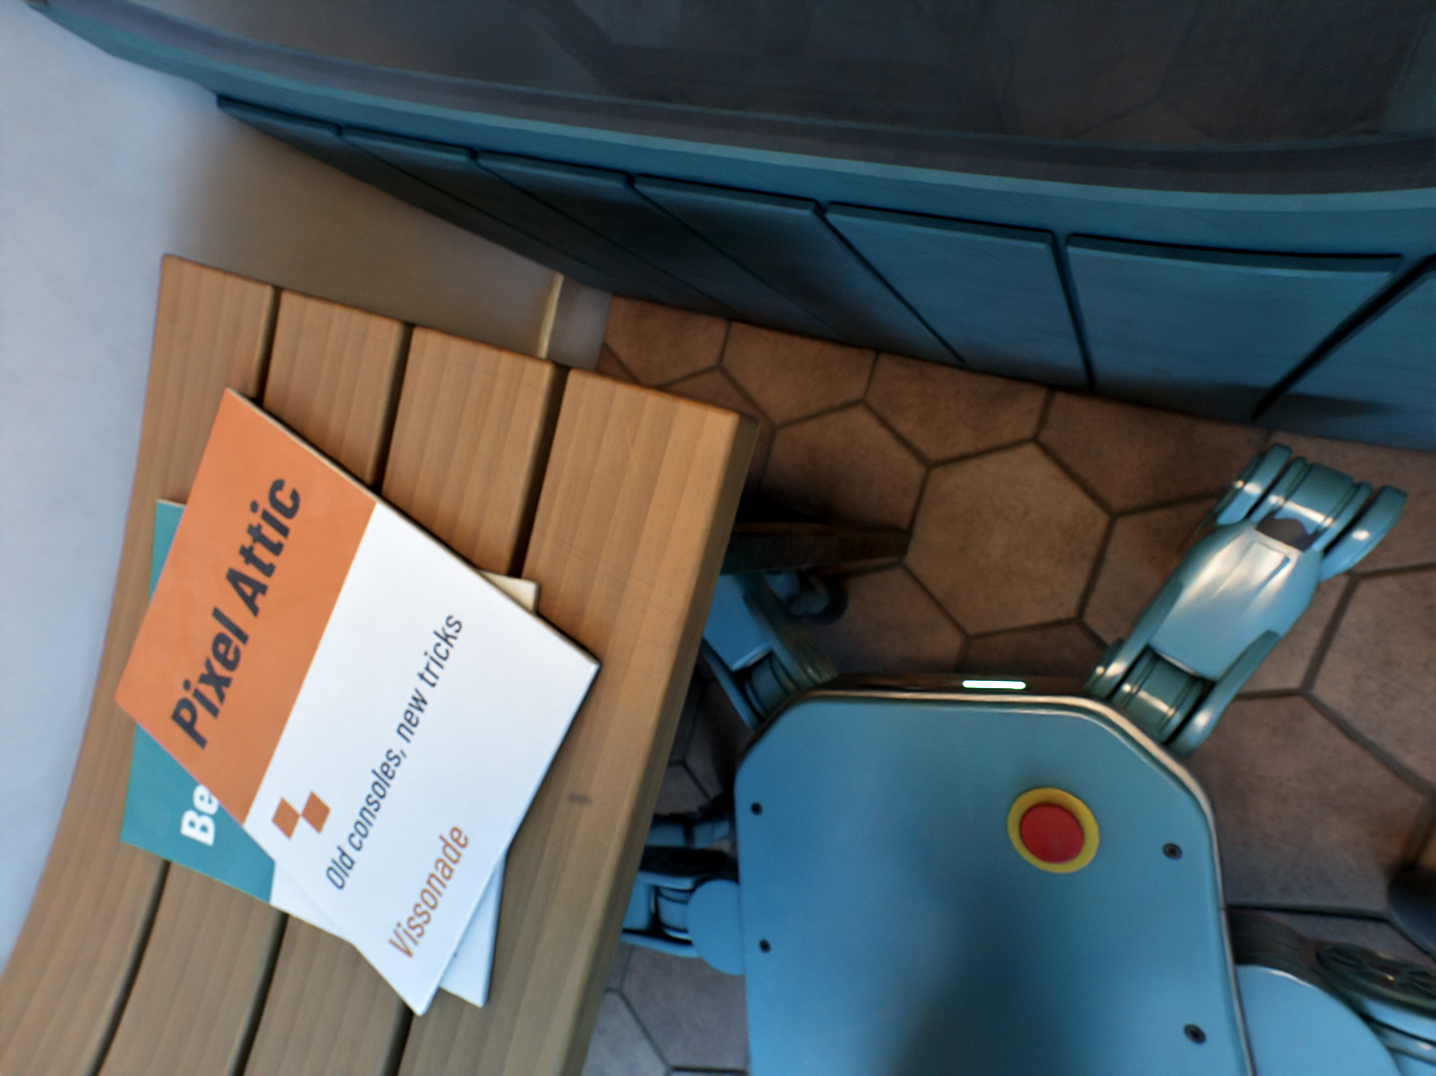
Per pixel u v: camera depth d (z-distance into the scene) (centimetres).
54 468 52.5
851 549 61.8
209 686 49.0
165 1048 52.3
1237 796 67.8
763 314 70.7
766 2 29.6
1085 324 43.3
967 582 76.0
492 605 39.8
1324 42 23.3
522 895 40.9
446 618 41.1
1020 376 66.9
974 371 75.1
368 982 45.6
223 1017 50.4
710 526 36.1
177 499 51.2
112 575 56.9
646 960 92.4
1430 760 63.3
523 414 39.9
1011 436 74.0
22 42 47.9
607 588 38.2
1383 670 63.9
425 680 41.8
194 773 49.8
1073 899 48.1
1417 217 23.3
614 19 32.3
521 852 40.8
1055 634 73.0
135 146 51.5
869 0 28.1
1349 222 23.9
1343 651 64.7
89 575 55.8
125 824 53.3
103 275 51.7
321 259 62.3
